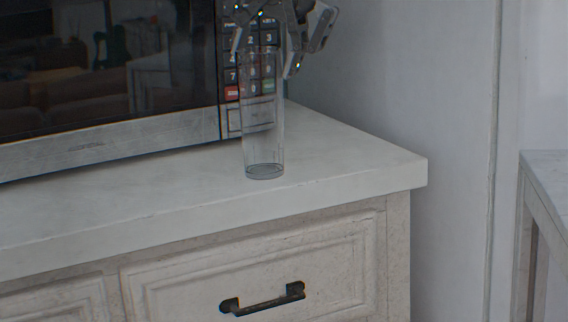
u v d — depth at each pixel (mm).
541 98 994
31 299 778
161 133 996
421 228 1227
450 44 1067
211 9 985
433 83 1119
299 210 936
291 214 931
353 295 1066
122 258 855
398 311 1142
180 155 1029
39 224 783
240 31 891
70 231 767
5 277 730
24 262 740
